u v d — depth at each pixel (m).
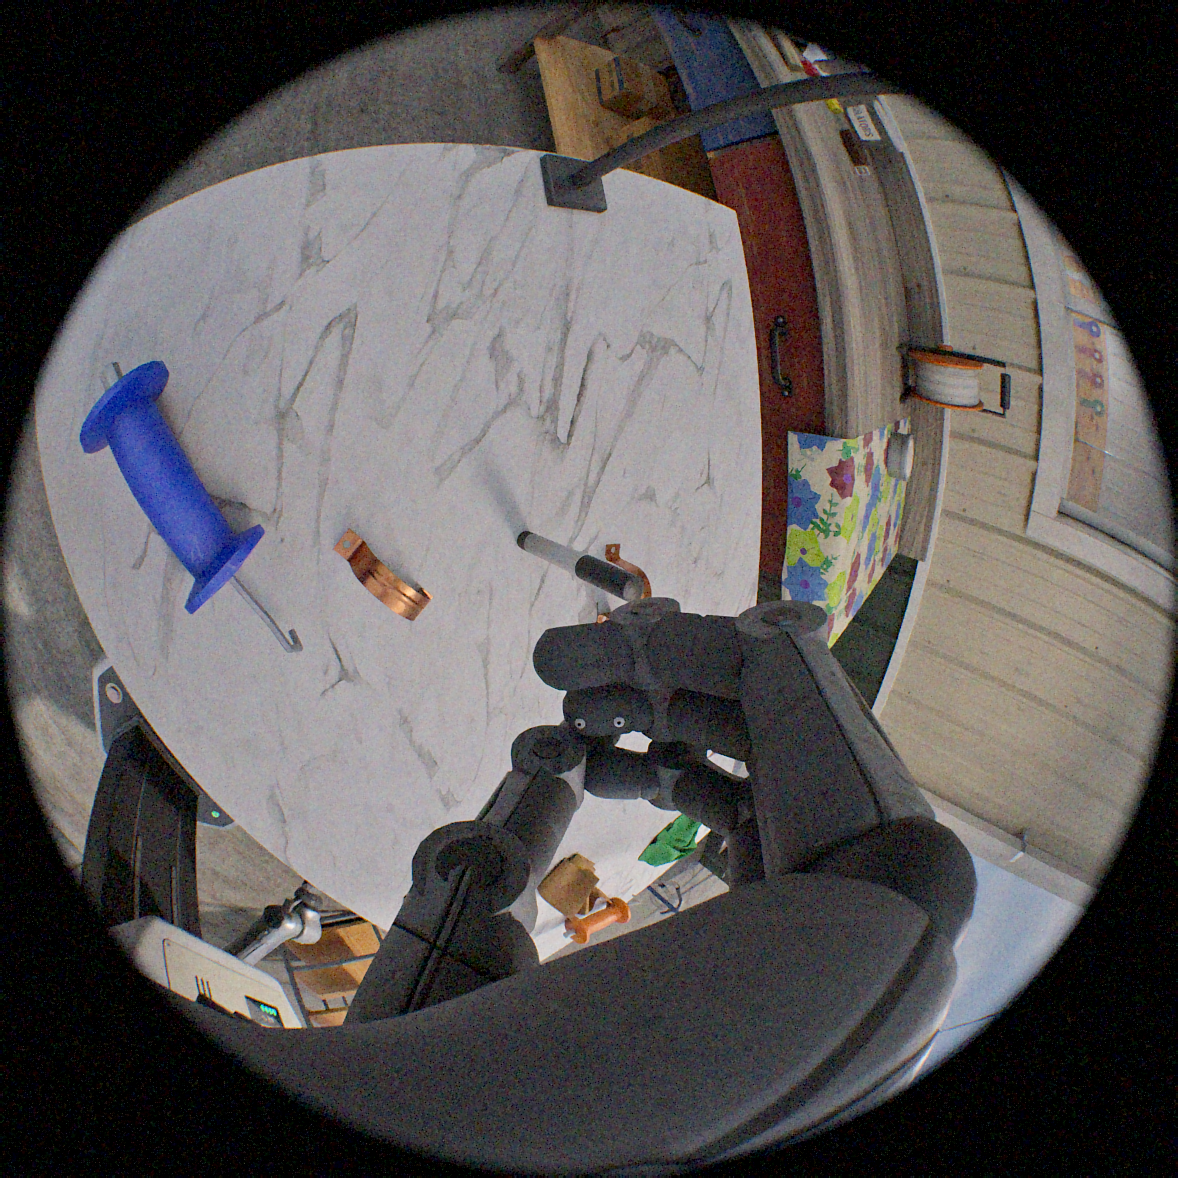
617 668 0.081
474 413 0.280
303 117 0.273
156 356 0.114
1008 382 0.434
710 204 0.328
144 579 0.154
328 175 0.129
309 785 0.276
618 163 0.192
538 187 0.224
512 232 0.234
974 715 0.892
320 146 0.379
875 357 0.505
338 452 0.229
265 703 0.238
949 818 0.936
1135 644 0.302
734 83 0.236
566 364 0.311
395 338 0.223
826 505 0.564
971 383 0.498
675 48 0.212
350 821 0.311
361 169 0.140
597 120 0.579
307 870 0.287
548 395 0.312
